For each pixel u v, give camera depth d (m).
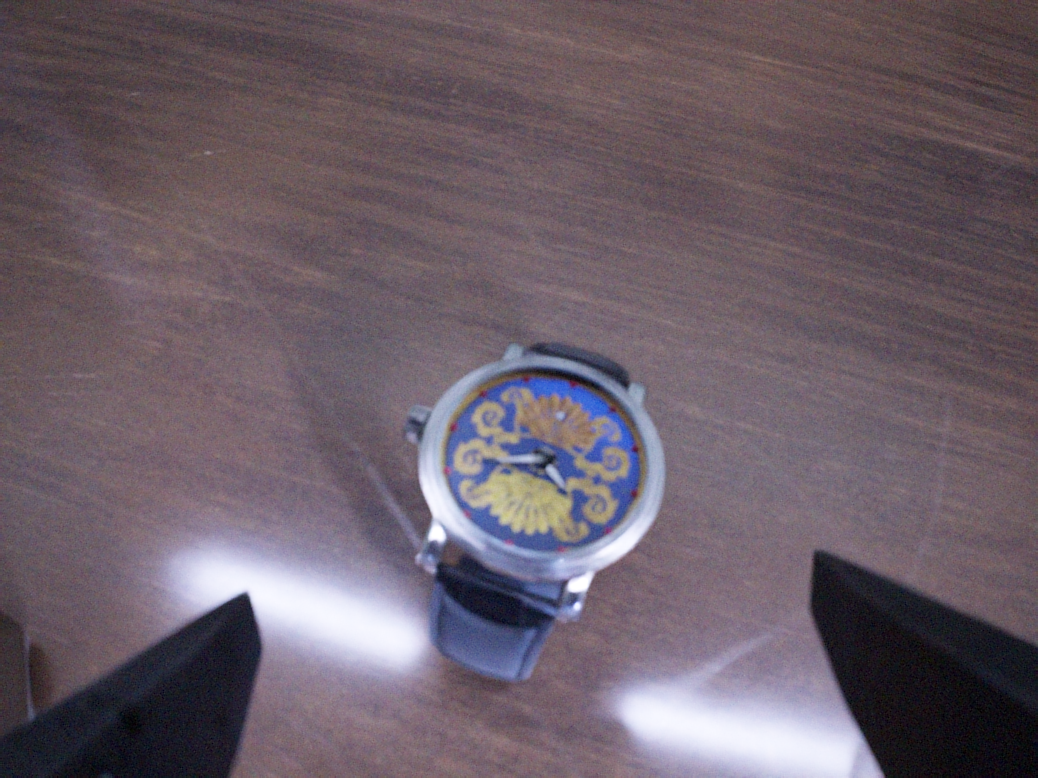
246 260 0.216
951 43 0.310
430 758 0.152
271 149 0.241
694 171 0.251
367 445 0.188
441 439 0.134
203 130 0.244
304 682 0.157
